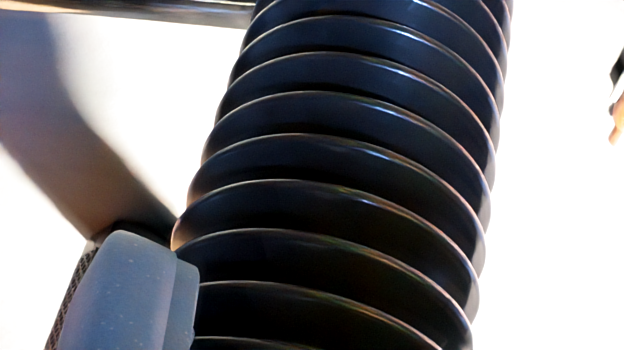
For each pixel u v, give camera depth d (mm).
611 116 270
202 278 130
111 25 286
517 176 300
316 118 137
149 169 340
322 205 126
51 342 346
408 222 126
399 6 150
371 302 124
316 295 116
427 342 119
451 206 134
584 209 306
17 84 318
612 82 260
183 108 310
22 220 389
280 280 124
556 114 275
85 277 109
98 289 101
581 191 299
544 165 294
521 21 251
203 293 120
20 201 377
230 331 121
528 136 285
